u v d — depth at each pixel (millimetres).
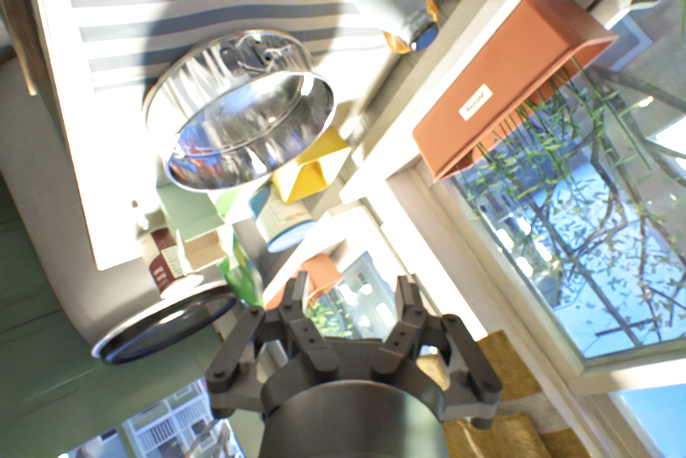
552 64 436
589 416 724
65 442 1317
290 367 196
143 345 1248
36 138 1159
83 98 405
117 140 483
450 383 199
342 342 213
